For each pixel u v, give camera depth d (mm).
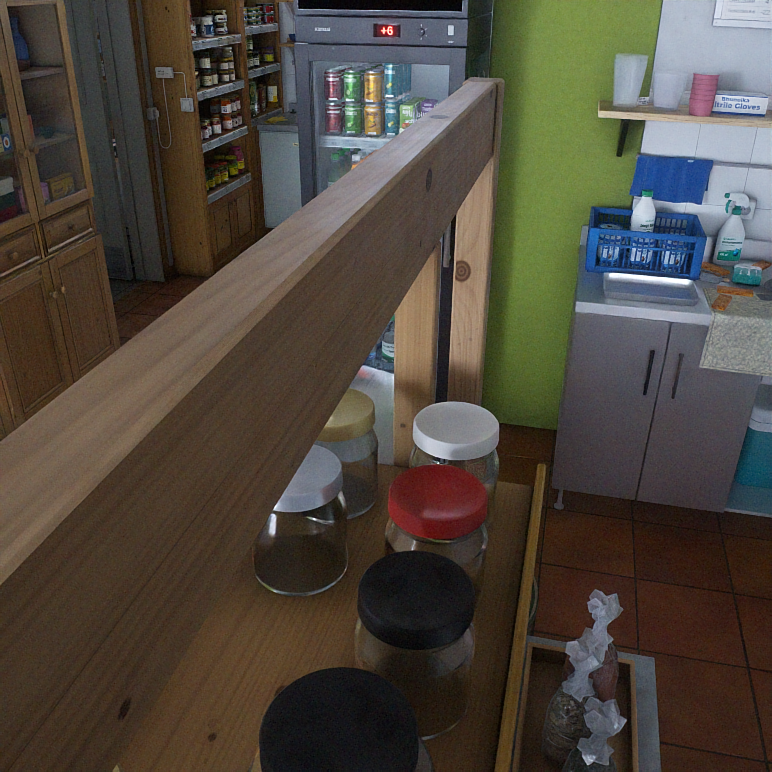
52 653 163
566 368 2884
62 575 163
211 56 5278
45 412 195
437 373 3039
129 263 5097
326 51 2552
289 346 288
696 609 2492
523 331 3290
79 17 4359
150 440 194
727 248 2797
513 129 2905
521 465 3236
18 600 149
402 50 2492
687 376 2539
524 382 3404
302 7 2504
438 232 582
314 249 313
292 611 531
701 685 2218
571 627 2424
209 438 228
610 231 2652
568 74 2765
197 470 223
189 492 220
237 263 298
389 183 418
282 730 310
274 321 269
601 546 2774
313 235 330
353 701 323
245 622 522
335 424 580
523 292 3206
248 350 249
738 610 2487
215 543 242
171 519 210
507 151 2950
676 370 2539
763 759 1996
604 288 2525
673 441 2665
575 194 2963
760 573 2645
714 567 2673
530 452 3325
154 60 4597
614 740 1088
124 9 4323
